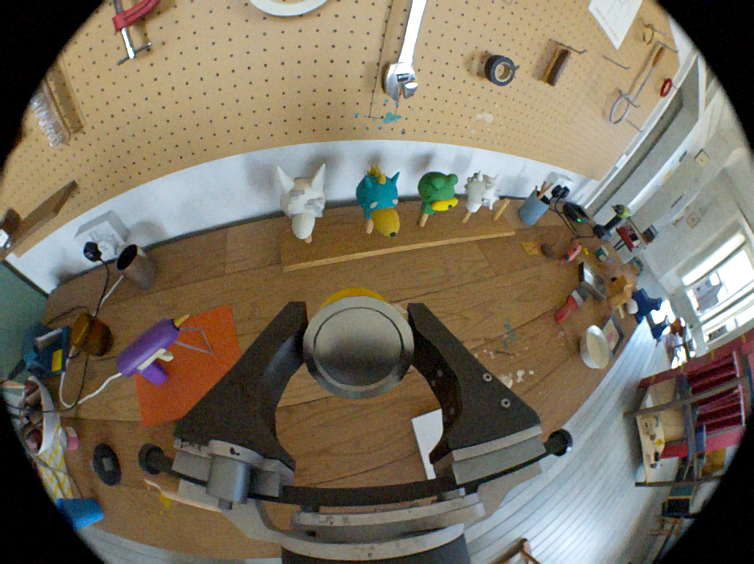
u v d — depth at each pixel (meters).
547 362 0.420
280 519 0.210
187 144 0.260
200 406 0.059
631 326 0.543
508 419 0.069
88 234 0.231
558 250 0.633
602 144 0.522
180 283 0.370
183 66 0.151
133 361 0.188
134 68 0.102
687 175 0.776
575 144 0.513
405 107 0.352
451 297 0.463
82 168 0.147
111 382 0.227
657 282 2.737
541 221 0.695
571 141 0.499
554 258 0.605
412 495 0.053
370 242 0.475
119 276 0.334
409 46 0.217
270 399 0.083
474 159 0.544
